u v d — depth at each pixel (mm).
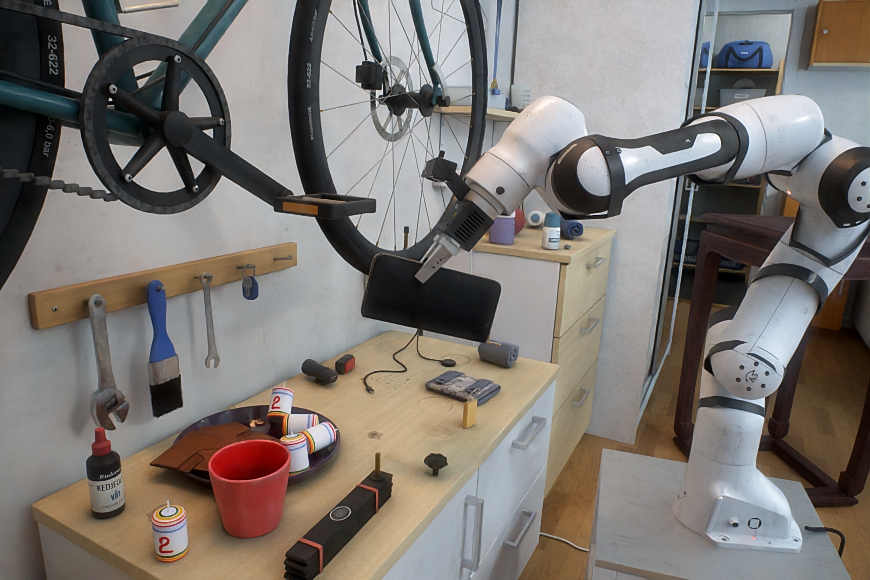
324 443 972
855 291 3904
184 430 987
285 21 1141
